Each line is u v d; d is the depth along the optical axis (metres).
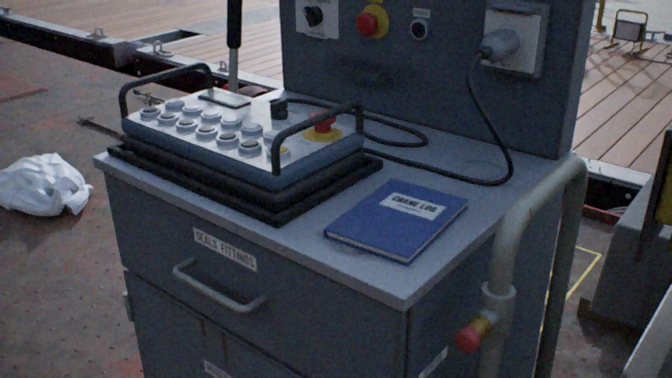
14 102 4.070
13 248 2.490
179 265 0.918
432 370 0.811
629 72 4.513
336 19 1.152
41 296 2.207
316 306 0.788
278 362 0.900
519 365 1.139
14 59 5.006
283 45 1.263
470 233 0.789
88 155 3.296
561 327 2.028
